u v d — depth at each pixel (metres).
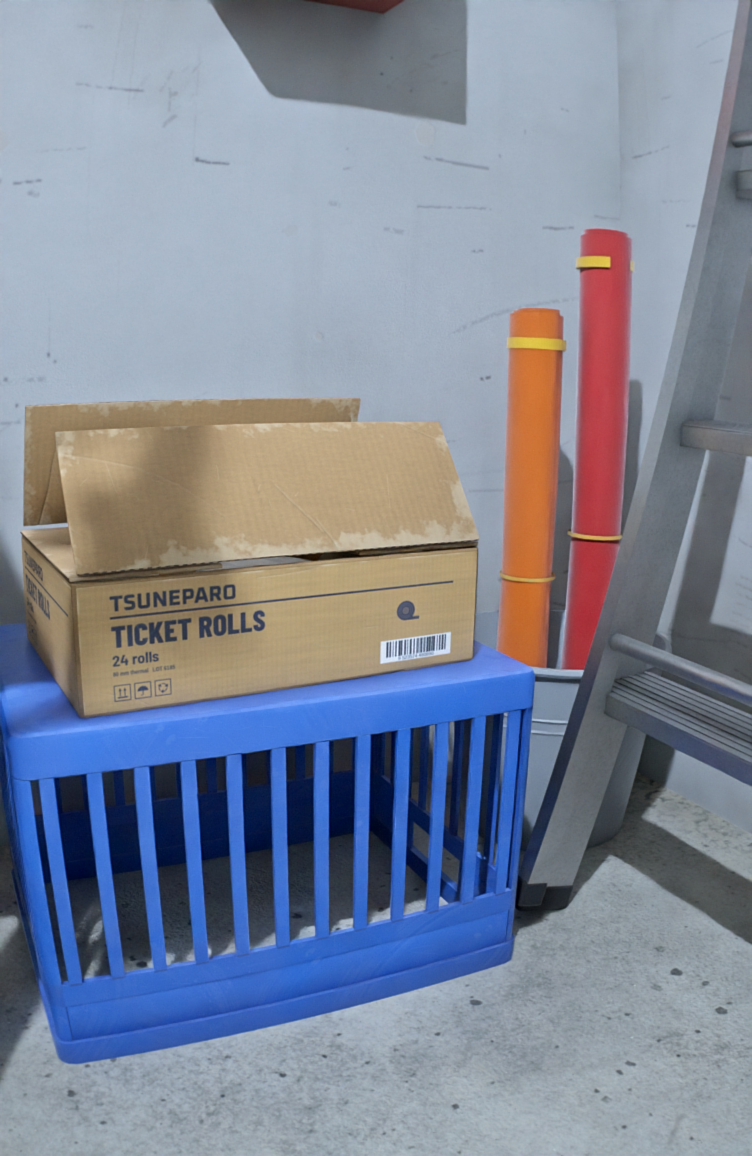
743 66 0.766
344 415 0.953
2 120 0.872
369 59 1.035
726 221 0.800
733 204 0.799
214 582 0.693
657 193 1.168
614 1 1.163
